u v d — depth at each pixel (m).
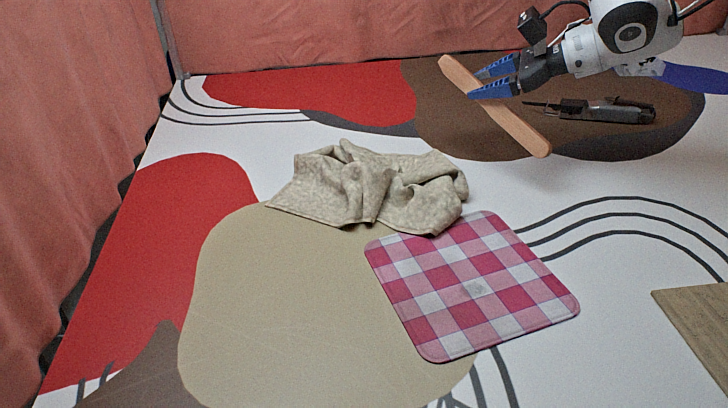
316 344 0.743
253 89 1.449
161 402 0.679
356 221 0.938
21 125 0.737
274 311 0.796
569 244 0.887
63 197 0.841
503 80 0.971
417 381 0.688
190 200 1.038
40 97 0.814
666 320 0.750
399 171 1.035
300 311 0.793
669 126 1.189
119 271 0.882
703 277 0.813
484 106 1.013
